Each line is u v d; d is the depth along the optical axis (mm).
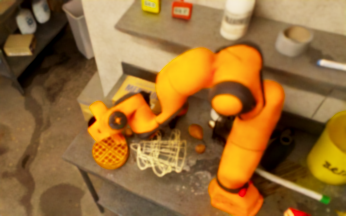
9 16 3028
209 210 1270
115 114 983
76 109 2812
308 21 1022
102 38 1615
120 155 1416
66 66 3126
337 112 1248
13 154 2641
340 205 1211
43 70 3140
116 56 1676
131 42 1529
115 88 1689
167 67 833
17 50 2853
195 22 1120
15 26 3141
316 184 1268
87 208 2296
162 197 1326
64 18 3115
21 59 2872
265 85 761
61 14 3156
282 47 973
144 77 1670
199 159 1398
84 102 2457
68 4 2836
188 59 766
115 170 1424
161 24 1139
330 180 1235
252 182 1245
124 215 1957
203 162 1387
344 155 1074
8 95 3019
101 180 2402
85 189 2379
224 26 1026
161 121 973
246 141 882
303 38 988
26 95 2987
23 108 2903
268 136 866
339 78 909
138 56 1585
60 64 3153
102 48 1681
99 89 2490
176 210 1289
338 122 1206
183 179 1357
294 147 1236
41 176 2491
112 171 1424
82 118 2748
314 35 1011
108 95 1669
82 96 2478
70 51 3237
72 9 2894
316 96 1238
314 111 1302
